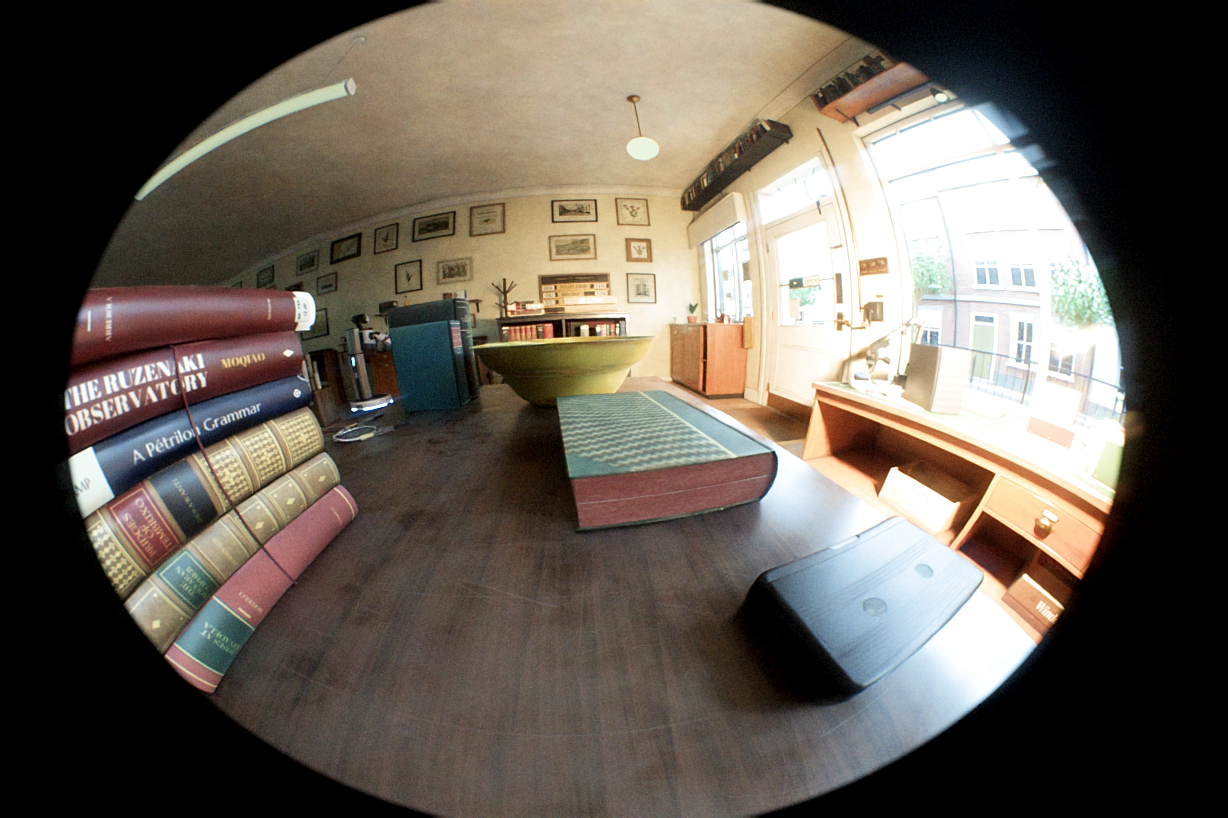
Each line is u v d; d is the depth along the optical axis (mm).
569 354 394
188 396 59
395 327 512
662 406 309
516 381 467
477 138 1728
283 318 120
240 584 60
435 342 488
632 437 225
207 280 2272
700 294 3961
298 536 117
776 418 2430
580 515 182
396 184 2288
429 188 2633
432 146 1690
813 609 75
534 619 110
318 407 2568
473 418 457
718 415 423
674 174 2782
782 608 81
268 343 111
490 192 3103
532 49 533
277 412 121
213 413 74
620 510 185
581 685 72
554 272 3722
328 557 132
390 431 401
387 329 3762
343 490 174
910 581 68
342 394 3930
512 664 81
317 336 3611
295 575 101
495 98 1114
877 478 1117
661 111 1416
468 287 3686
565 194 3288
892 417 842
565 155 2315
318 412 2587
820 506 180
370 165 1680
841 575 88
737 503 199
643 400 338
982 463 430
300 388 140
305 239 2863
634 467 175
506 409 505
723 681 66
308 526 128
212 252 1624
